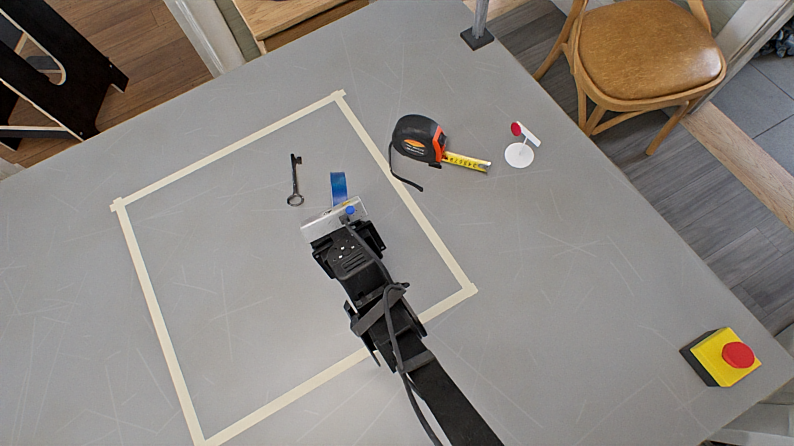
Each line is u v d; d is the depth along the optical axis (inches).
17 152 73.62
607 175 33.42
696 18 51.74
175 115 38.77
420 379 15.97
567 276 30.68
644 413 27.06
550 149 34.65
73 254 34.23
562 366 28.45
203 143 37.38
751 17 50.29
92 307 32.42
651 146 62.84
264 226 33.93
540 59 72.95
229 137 37.42
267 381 29.46
